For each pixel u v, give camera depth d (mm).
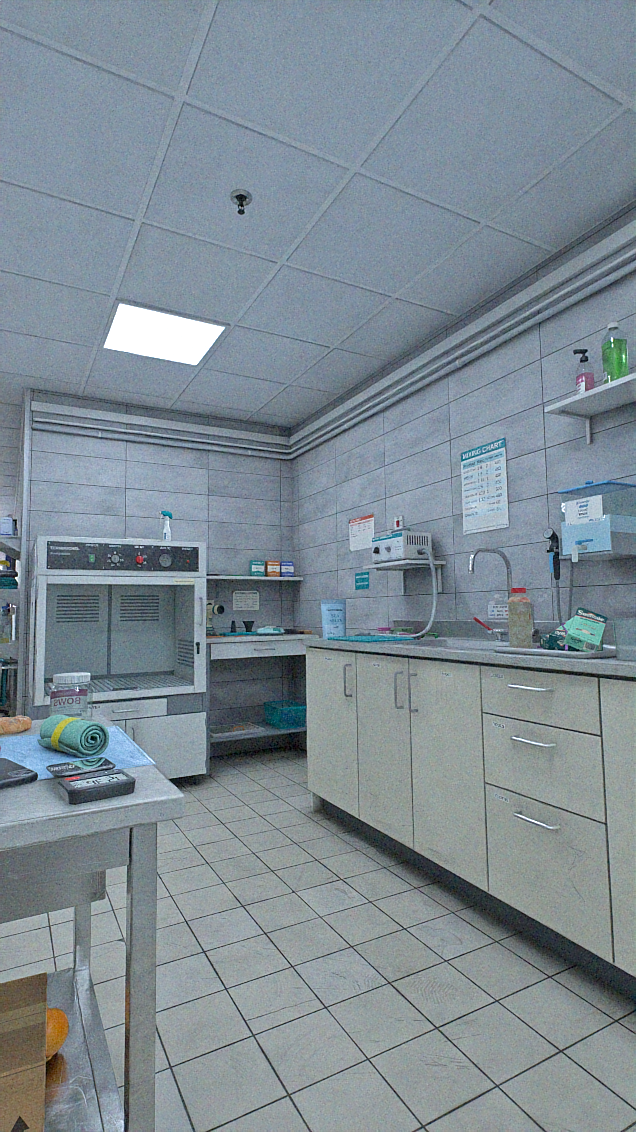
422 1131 1169
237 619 4421
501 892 1864
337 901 2101
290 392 3993
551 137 1863
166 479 4247
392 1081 1294
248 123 1800
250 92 1685
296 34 1518
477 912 2010
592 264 2301
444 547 3058
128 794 796
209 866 2407
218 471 4444
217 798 3288
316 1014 1513
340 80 1651
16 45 1536
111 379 3726
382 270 2577
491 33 1523
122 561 3410
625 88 1691
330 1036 1434
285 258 2490
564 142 1884
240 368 3588
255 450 4605
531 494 2558
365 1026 1467
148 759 983
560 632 1822
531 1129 1170
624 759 1508
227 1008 1541
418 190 2089
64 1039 1065
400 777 2350
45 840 710
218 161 1941
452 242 2388
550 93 1703
